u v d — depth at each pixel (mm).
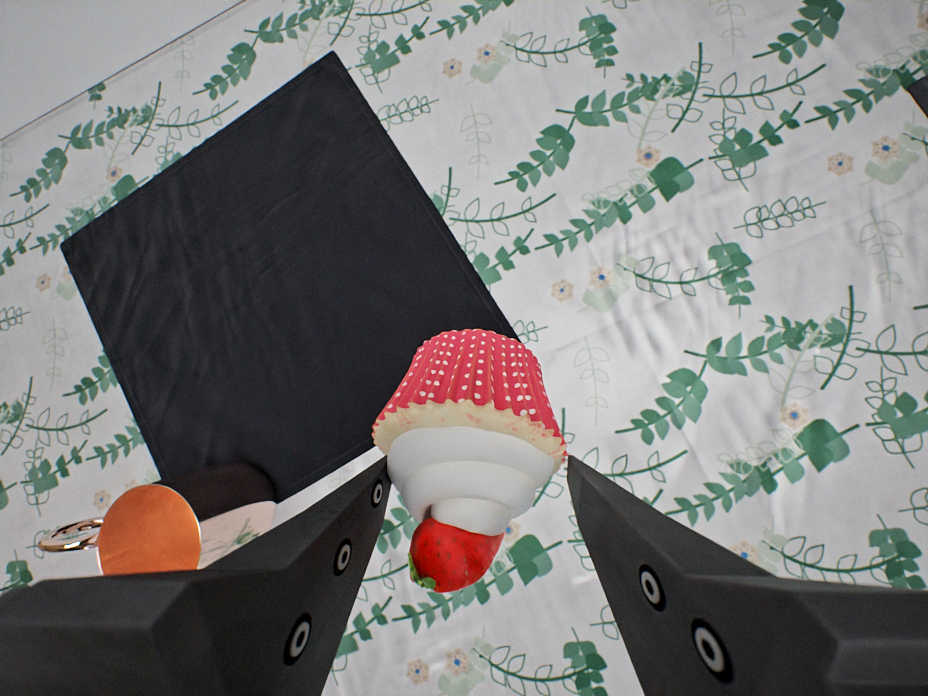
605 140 311
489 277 314
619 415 289
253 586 57
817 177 286
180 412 341
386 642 297
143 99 381
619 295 298
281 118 356
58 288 373
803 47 297
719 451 277
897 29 288
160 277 357
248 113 361
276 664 63
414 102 339
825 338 275
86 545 244
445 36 341
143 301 357
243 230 350
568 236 308
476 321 311
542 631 282
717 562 65
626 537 80
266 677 61
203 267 352
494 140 325
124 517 263
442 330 314
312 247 338
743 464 274
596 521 95
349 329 326
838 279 277
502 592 289
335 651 84
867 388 268
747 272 286
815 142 289
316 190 343
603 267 302
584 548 284
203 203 359
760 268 285
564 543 286
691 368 285
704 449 279
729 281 288
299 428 323
